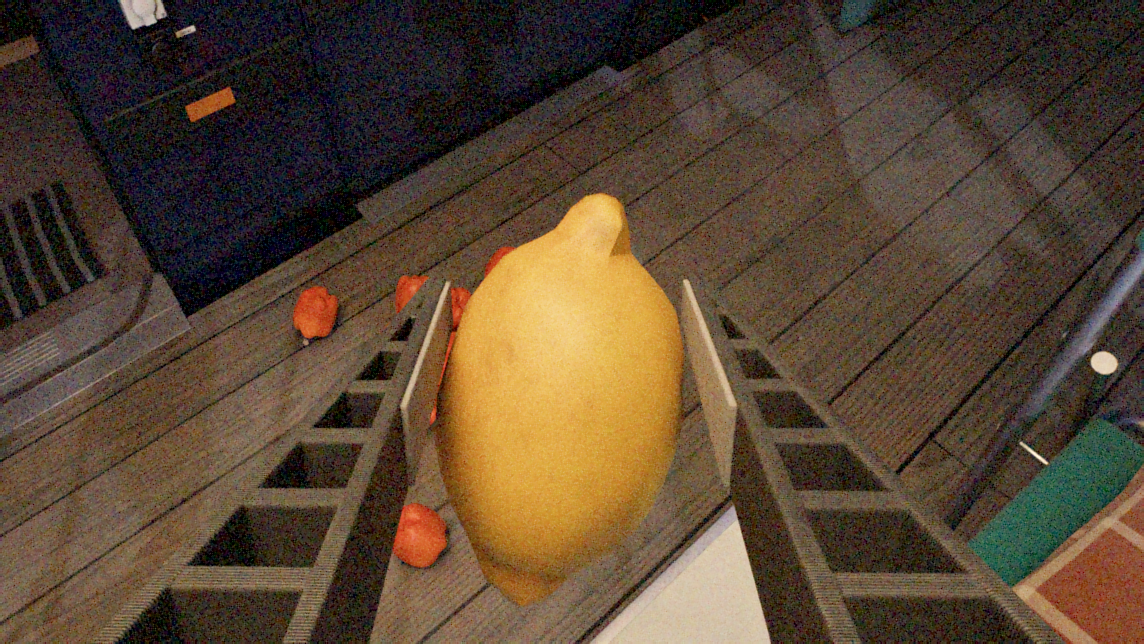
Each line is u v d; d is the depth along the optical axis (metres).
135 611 0.075
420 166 1.843
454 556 1.198
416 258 1.642
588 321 0.131
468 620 1.132
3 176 1.932
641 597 0.407
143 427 1.398
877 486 0.091
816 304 1.491
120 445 1.375
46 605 1.189
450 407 0.143
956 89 1.915
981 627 0.075
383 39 1.602
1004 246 1.555
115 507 1.293
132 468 1.342
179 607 0.079
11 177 1.927
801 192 1.701
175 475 1.327
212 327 1.549
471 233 1.683
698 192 1.724
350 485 0.092
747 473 0.101
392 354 0.125
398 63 1.655
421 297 0.144
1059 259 1.523
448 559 1.195
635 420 0.133
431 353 0.130
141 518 1.276
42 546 1.255
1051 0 2.162
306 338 1.499
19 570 1.229
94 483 1.327
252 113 1.496
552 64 1.956
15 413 1.435
